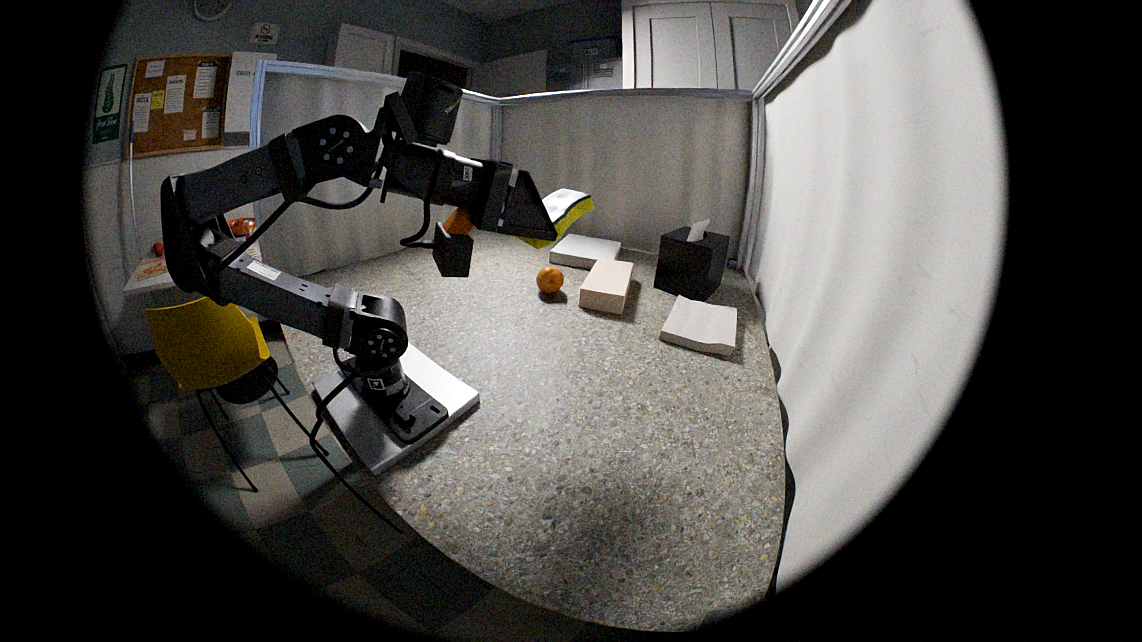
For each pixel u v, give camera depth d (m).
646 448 0.228
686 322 0.471
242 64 0.812
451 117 0.271
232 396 0.491
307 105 0.557
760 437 0.191
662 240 0.654
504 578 0.067
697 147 0.828
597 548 0.103
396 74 1.881
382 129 0.224
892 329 0.083
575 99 1.017
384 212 0.810
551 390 0.343
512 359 0.410
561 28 2.276
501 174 0.279
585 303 0.584
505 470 0.205
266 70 0.407
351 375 0.210
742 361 0.352
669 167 0.887
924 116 0.066
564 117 1.072
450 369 0.370
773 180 0.588
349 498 0.386
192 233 0.131
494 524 0.132
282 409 0.631
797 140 0.413
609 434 0.258
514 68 2.323
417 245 0.297
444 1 2.129
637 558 0.083
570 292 0.658
